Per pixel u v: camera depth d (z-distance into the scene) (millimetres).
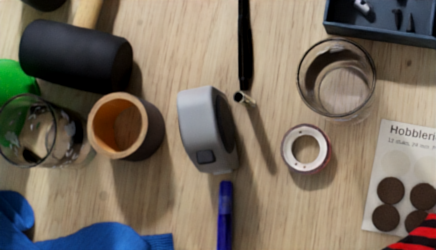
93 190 663
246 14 686
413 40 658
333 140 668
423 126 668
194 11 695
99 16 696
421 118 670
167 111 677
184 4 697
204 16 694
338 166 663
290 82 680
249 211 657
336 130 670
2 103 621
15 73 658
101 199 661
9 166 669
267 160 666
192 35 690
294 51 685
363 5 678
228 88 680
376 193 657
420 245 608
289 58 684
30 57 638
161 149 670
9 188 664
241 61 675
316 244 650
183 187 662
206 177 664
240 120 674
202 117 605
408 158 662
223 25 692
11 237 646
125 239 641
